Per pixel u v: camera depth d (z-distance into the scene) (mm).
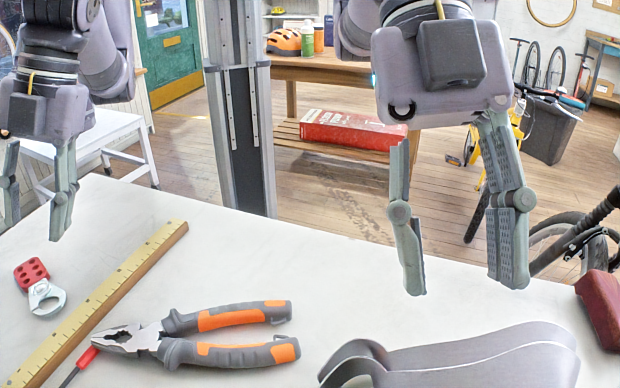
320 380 251
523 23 3657
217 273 380
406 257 205
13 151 303
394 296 347
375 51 199
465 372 181
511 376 170
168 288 360
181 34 3345
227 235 434
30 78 260
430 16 182
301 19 4765
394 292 352
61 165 310
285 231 439
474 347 189
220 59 784
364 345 251
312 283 366
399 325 317
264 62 809
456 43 167
